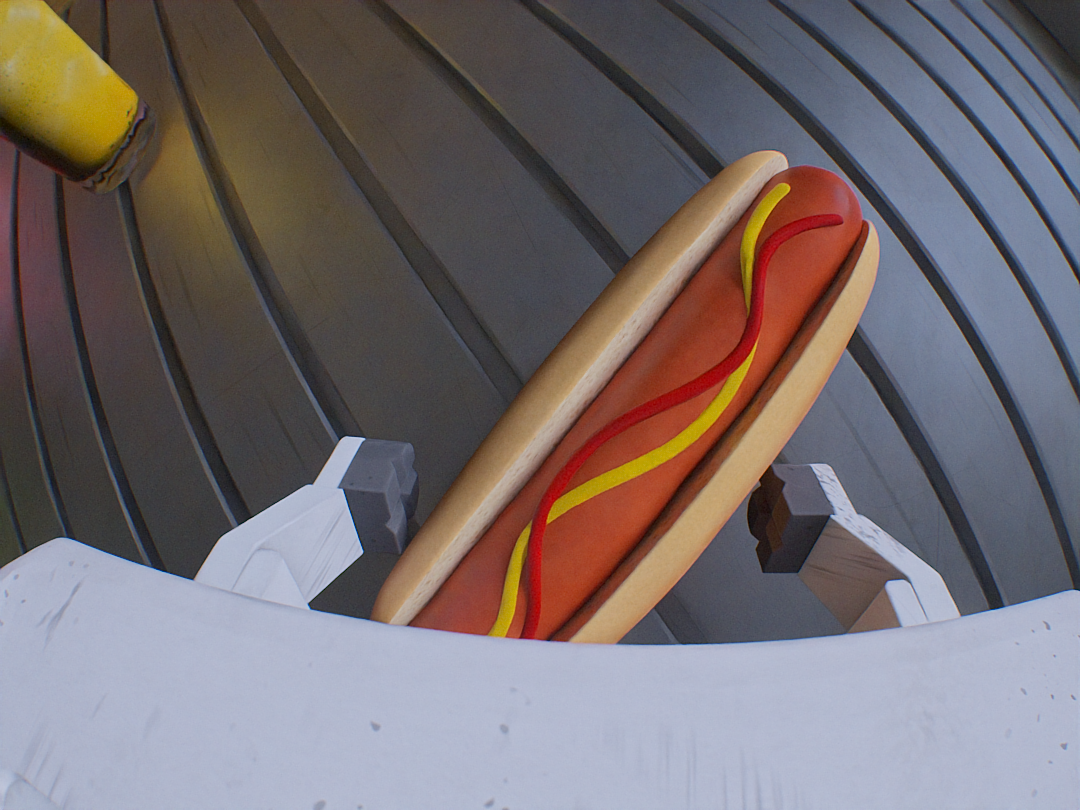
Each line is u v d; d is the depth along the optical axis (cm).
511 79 17.2
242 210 18.4
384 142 17.1
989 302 15.1
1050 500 14.4
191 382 16.2
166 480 15.8
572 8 17.7
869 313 15.3
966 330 15.6
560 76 17.1
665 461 8.3
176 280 16.9
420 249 17.6
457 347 15.8
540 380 9.0
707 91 16.8
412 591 8.5
